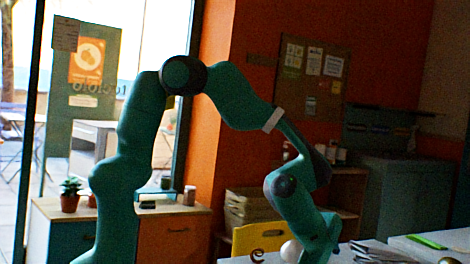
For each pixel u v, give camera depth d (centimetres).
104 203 123.8
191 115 353.9
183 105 349.0
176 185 355.2
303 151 121.4
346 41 382.9
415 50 437.5
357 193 371.5
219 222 334.3
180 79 115.9
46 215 265.3
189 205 321.8
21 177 289.5
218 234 328.1
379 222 360.6
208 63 338.7
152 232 296.6
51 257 262.0
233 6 317.4
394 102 430.4
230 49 319.0
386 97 422.7
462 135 415.7
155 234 298.1
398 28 418.7
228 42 319.9
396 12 414.0
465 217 404.3
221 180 330.1
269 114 120.9
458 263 159.7
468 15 417.0
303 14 352.2
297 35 351.7
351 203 375.7
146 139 126.2
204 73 118.7
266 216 317.4
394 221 371.7
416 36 435.4
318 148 353.3
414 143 435.4
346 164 367.6
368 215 366.8
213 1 337.7
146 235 294.5
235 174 336.5
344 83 386.7
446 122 428.2
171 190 333.1
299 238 117.0
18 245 294.2
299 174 120.0
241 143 335.7
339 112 388.1
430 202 397.9
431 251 192.0
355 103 382.8
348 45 384.9
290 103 355.6
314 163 119.7
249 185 345.4
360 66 396.9
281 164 345.4
